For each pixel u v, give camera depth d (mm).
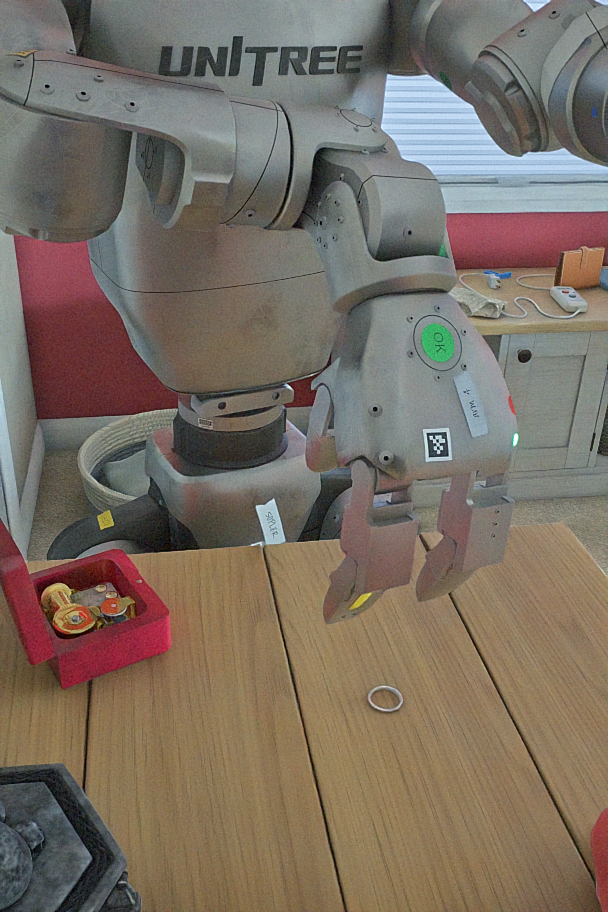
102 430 2145
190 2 520
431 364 392
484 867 422
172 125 374
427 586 452
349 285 399
